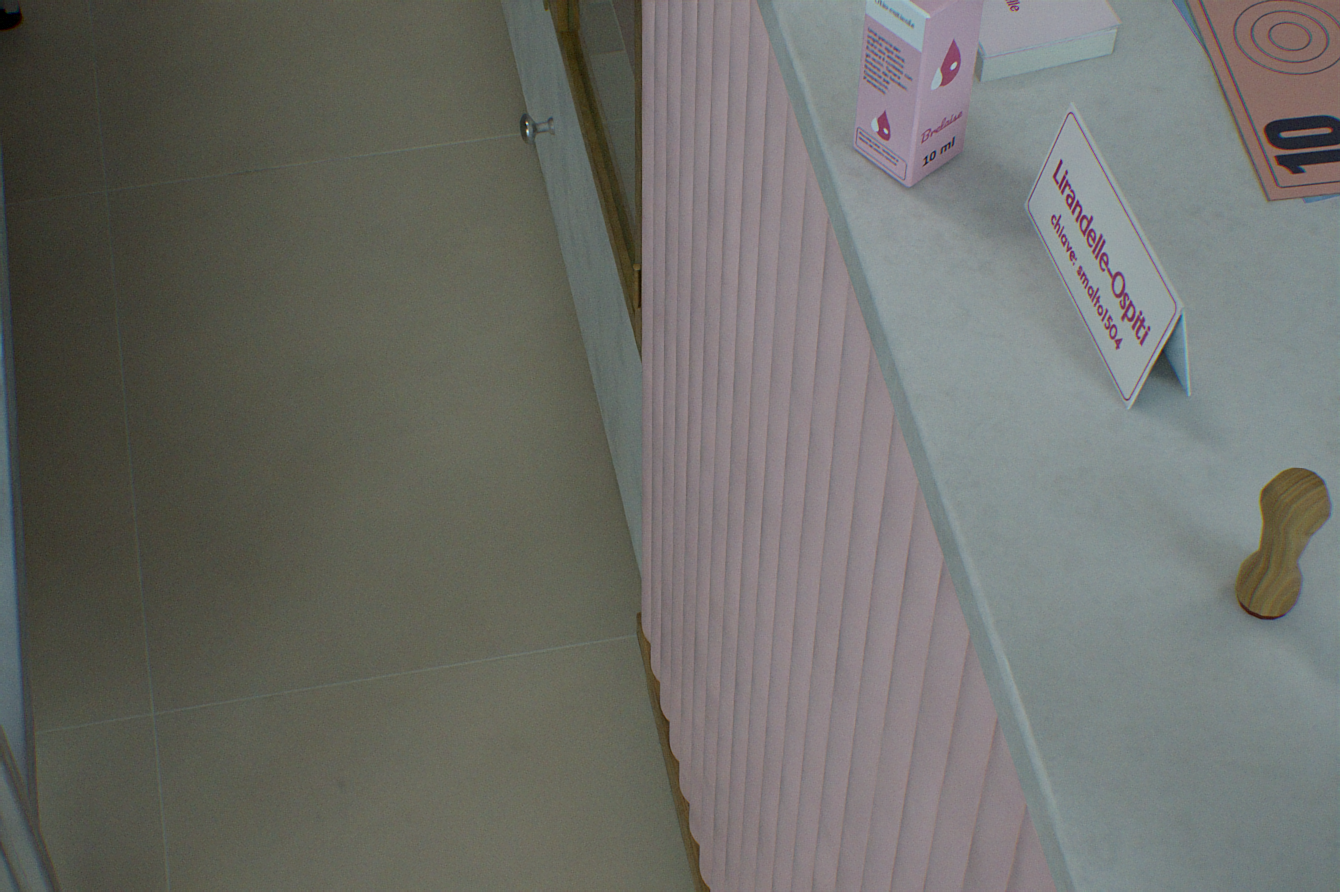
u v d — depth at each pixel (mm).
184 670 2057
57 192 2397
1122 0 991
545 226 2369
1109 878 748
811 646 1252
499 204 2387
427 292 2317
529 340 2280
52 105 2471
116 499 2167
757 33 1132
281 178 2409
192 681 2051
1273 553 783
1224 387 867
